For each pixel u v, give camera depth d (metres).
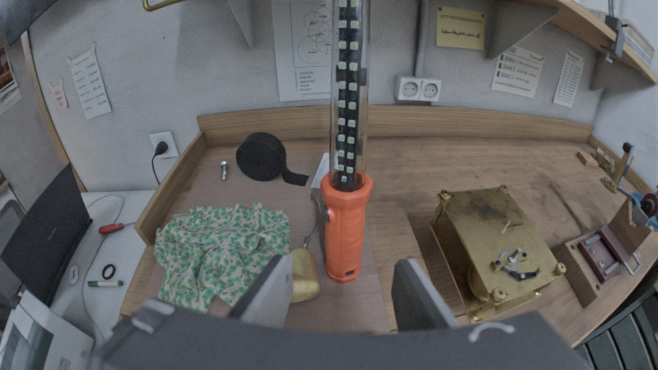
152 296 0.258
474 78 0.567
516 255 0.191
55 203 0.351
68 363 0.162
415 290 0.072
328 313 0.269
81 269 0.398
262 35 0.473
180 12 0.401
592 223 0.349
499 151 0.593
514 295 0.172
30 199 0.747
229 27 0.449
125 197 0.655
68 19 0.294
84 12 0.307
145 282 0.275
